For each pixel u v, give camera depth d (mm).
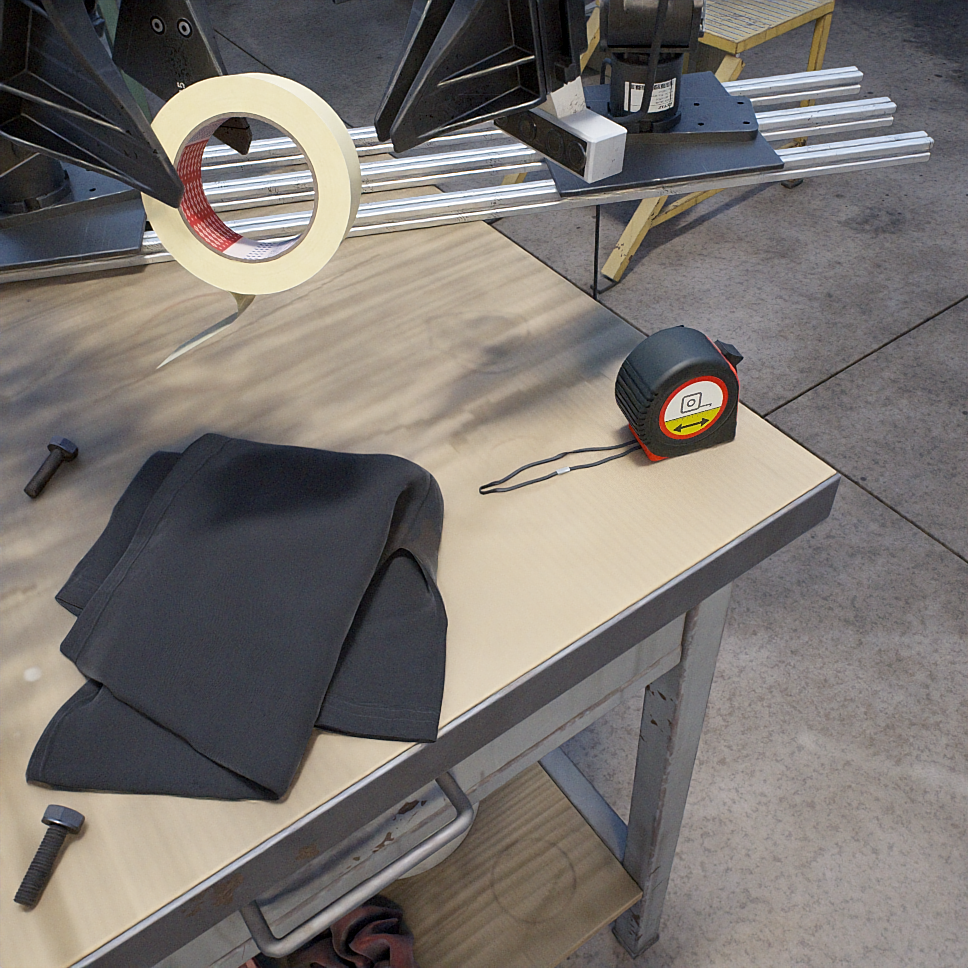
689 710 784
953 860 1265
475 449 626
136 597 521
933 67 2940
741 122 847
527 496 594
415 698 492
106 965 424
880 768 1361
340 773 470
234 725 473
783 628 1536
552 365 682
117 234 791
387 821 590
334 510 549
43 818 444
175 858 445
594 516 579
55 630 541
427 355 698
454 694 498
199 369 701
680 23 757
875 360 1986
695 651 716
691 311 2139
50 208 809
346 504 549
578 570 551
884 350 2007
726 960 1195
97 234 793
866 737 1395
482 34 451
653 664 697
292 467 582
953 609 1543
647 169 817
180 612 507
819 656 1496
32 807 467
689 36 767
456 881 1064
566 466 610
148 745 479
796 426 1861
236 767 459
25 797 470
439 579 552
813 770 1364
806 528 608
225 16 3579
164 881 437
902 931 1208
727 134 839
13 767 482
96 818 461
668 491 590
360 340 715
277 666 484
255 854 445
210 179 2695
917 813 1312
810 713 1427
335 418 655
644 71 807
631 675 681
